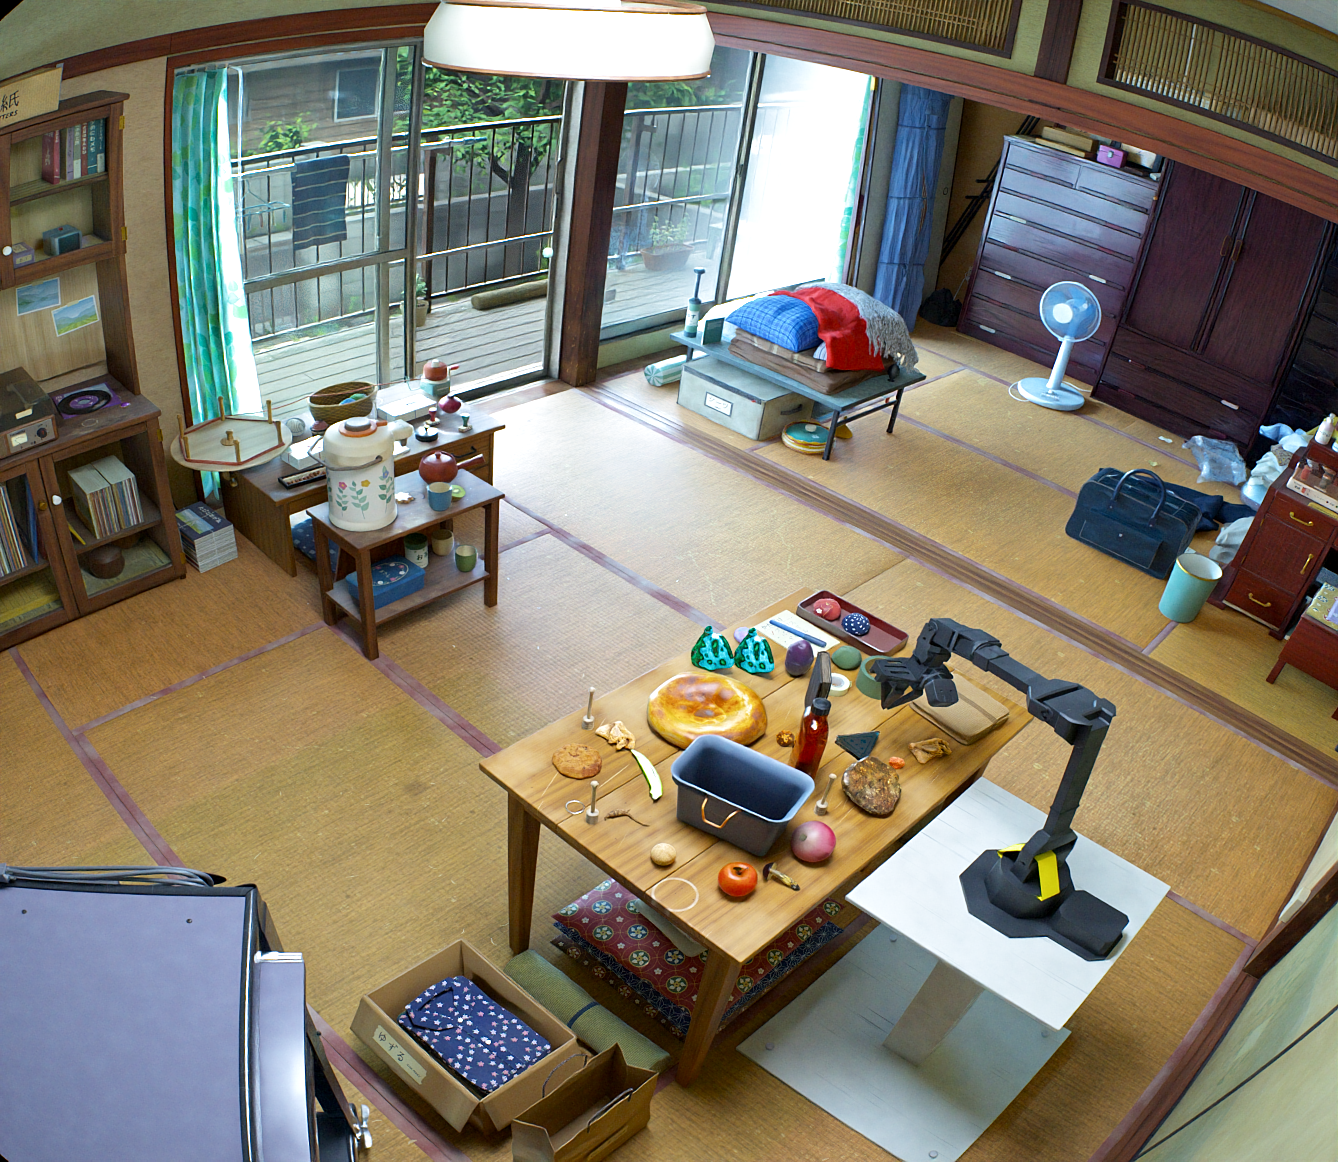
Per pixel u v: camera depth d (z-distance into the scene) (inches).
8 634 109.83
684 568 141.39
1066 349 199.64
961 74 111.44
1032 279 212.48
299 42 109.41
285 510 123.61
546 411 175.40
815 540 150.63
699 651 82.49
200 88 104.39
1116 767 117.05
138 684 110.79
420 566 125.06
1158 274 187.00
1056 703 60.32
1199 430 195.86
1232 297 178.56
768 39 126.09
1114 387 204.52
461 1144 72.39
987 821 73.89
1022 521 162.06
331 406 134.76
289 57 113.69
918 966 91.44
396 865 95.64
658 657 125.53
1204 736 123.00
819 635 88.58
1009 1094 79.93
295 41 108.91
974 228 233.54
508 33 52.99
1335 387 171.82
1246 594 143.80
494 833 100.54
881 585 143.05
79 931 41.74
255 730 107.67
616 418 175.76
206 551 127.88
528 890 82.53
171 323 121.67
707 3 130.32
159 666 113.73
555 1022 74.71
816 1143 75.70
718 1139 75.46
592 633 127.92
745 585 139.61
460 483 120.34
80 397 110.95
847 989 88.77
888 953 92.49
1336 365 169.54
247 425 129.43
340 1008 81.62
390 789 103.50
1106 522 152.48
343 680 115.94
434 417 139.47
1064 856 65.62
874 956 92.09
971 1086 80.61
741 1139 75.62
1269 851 106.90
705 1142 75.12
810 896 65.82
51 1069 34.89
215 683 112.76
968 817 74.08
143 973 40.71
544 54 53.53
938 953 63.70
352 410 137.03
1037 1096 80.26
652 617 131.79
